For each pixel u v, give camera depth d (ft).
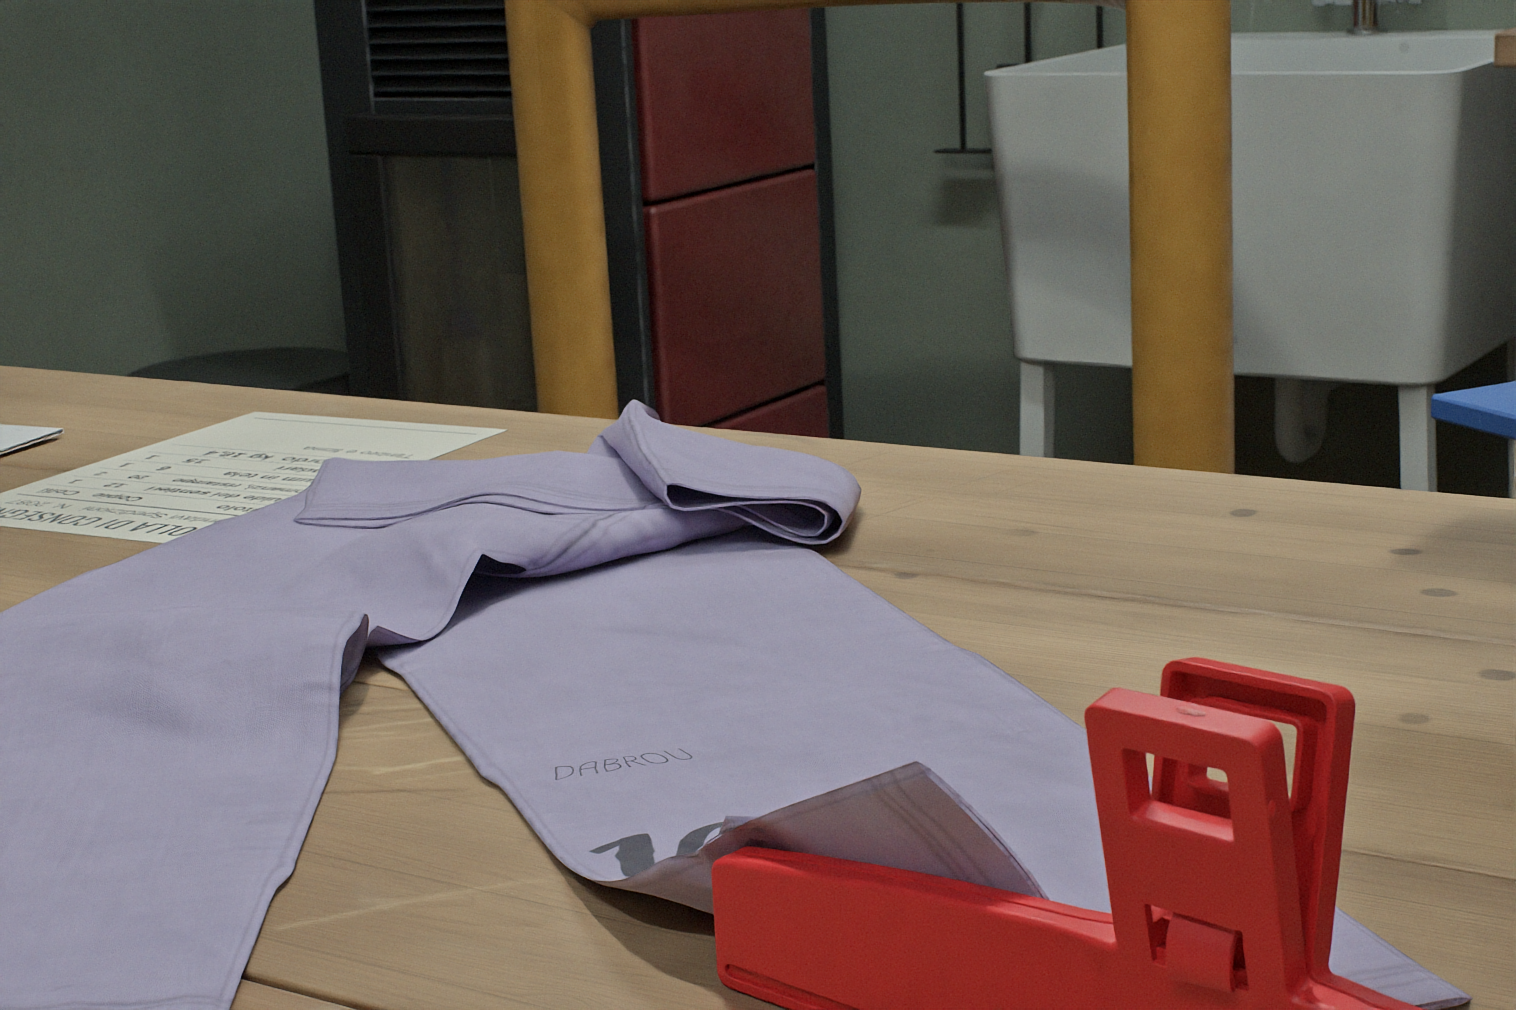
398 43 10.588
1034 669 2.438
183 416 3.889
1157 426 6.322
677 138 10.290
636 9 7.604
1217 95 6.098
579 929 1.884
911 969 1.633
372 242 10.770
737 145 10.680
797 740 2.242
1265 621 2.552
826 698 2.353
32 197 11.647
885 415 12.169
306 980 1.820
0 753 2.314
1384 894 1.869
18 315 11.641
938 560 2.844
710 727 2.289
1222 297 6.239
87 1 11.820
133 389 4.134
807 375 11.354
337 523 3.106
